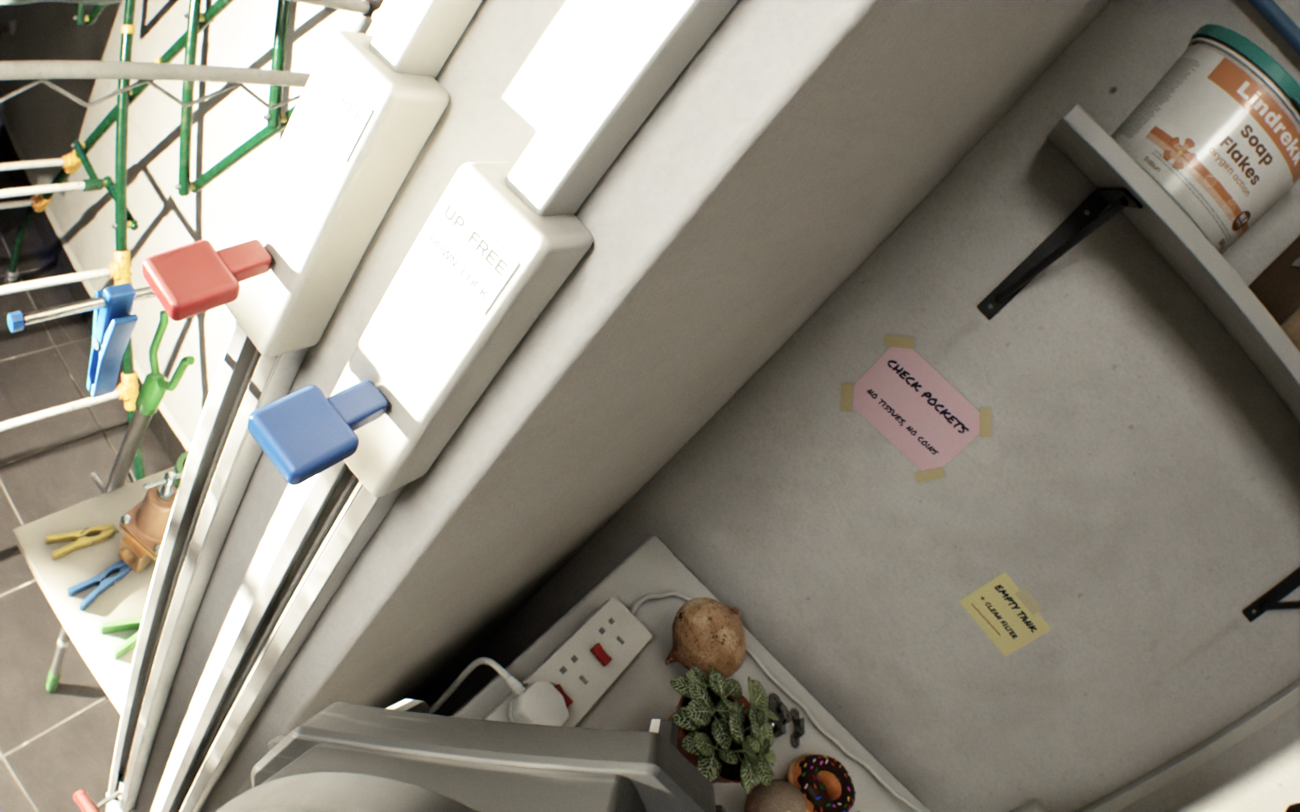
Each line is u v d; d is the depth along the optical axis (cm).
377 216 24.8
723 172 20.3
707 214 22.1
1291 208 64.3
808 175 28.0
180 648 42.0
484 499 30.4
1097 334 77.4
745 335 54.2
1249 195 52.3
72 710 113.7
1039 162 75.6
